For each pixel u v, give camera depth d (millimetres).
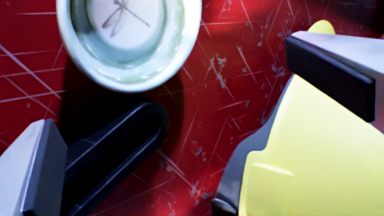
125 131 198
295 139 274
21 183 58
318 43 80
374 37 548
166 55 220
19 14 164
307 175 262
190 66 259
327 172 256
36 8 169
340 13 430
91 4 181
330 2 402
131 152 213
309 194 260
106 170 207
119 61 200
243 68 309
